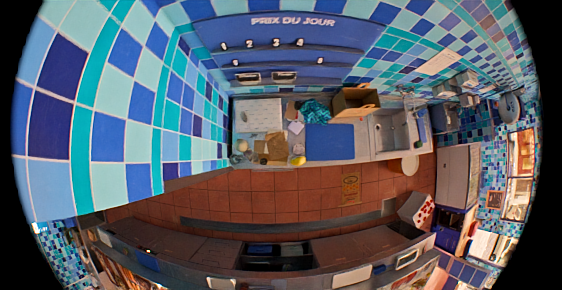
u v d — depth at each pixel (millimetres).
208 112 868
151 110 400
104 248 885
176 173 523
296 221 1961
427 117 1271
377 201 1983
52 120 81
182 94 587
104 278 918
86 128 170
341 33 546
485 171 1647
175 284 908
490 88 617
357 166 2064
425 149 1227
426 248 1020
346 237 1706
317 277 1036
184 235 1725
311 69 860
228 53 678
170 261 1058
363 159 1214
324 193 2016
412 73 810
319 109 1209
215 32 525
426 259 885
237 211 1980
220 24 486
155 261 1009
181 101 581
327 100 1284
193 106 688
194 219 1960
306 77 952
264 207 1991
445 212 1722
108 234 1028
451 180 1577
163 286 812
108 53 206
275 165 1205
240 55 704
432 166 2039
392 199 1993
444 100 1235
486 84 600
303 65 771
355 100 1286
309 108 1267
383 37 544
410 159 1724
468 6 169
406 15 380
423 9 317
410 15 373
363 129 1250
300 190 2024
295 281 1032
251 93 1230
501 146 1192
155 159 411
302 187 2030
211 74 891
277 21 497
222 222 2042
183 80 587
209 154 863
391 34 511
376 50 649
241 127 1224
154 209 1952
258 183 2039
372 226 1924
